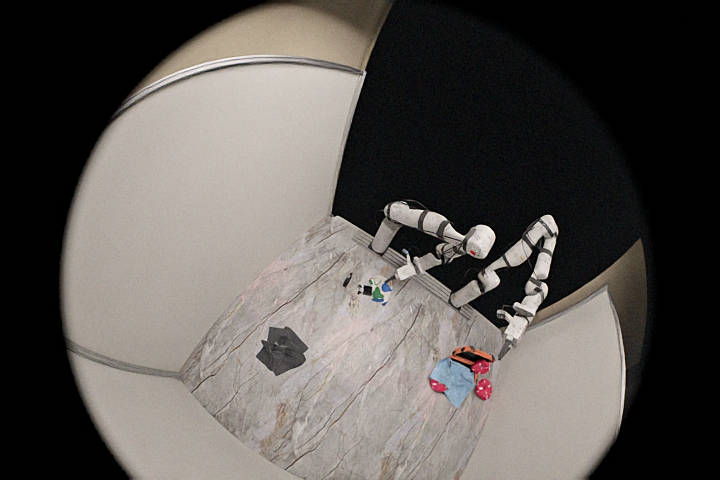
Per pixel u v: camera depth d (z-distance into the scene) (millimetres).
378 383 730
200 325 559
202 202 329
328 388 671
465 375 812
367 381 723
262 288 794
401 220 745
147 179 139
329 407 633
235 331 668
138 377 216
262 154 406
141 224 178
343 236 1067
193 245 376
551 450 201
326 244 1008
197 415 377
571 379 350
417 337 882
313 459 498
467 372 825
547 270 458
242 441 451
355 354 769
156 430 140
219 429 415
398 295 971
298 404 607
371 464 532
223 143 267
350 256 1010
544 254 473
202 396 482
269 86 224
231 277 632
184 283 401
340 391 677
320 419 598
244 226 548
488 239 482
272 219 673
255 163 409
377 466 531
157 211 209
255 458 401
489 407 767
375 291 935
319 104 407
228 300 685
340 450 546
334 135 612
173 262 328
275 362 644
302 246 961
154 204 191
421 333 898
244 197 464
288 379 646
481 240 484
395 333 863
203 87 97
